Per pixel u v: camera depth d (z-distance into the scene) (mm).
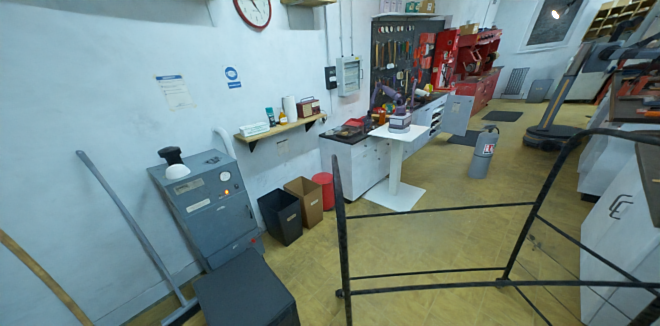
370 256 2072
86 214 1456
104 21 1305
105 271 1606
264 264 1566
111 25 1322
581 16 5527
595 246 1698
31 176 1293
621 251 1363
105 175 1453
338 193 783
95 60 1313
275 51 1986
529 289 1768
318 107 2305
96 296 1622
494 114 5492
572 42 5620
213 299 1384
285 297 1348
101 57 1323
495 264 1947
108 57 1338
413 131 2418
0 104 1189
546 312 1639
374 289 953
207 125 1752
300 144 2492
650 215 1268
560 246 2095
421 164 3576
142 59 1423
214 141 1821
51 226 1388
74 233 1452
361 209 2679
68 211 1407
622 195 1544
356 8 2547
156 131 1551
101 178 1397
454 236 2227
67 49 1254
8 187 1266
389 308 1668
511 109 5727
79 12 1254
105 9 1300
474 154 3021
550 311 1645
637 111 2265
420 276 1872
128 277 1703
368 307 1681
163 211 1715
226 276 1511
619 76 3550
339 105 2783
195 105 1660
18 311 1433
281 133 2264
